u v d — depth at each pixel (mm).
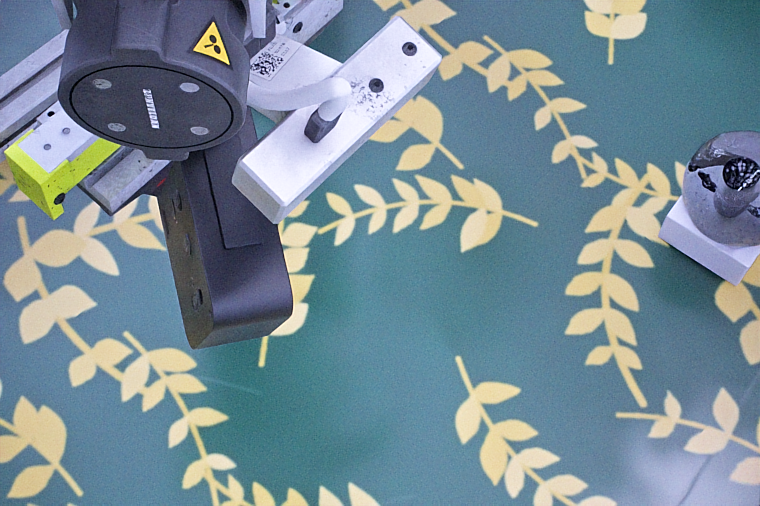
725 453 731
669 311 764
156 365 748
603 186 796
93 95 440
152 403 739
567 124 813
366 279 770
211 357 750
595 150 806
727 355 753
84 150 532
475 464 727
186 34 425
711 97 821
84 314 760
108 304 762
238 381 745
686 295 768
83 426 733
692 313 764
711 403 742
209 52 428
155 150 472
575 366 750
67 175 531
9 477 721
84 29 430
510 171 799
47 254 775
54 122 531
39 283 767
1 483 720
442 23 841
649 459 729
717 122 814
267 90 490
